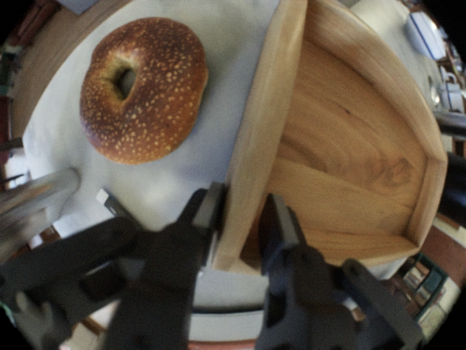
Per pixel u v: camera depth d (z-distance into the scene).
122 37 0.058
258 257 0.063
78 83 0.081
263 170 0.052
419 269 0.600
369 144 0.094
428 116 0.051
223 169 0.105
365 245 0.091
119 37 0.057
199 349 0.149
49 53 0.479
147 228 0.113
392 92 0.070
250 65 0.089
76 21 0.448
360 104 0.087
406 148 0.098
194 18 0.077
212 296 0.135
